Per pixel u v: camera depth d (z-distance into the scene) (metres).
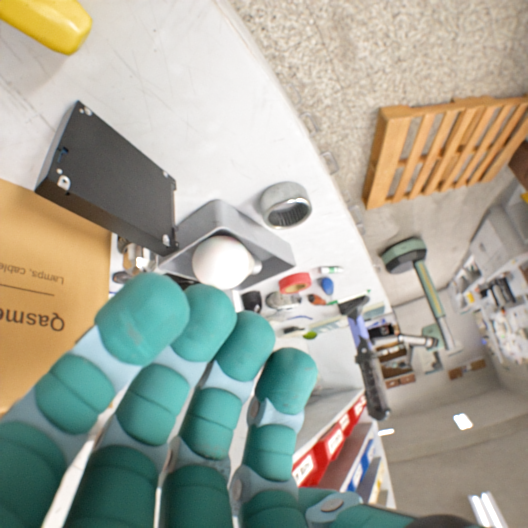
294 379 0.076
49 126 0.133
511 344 3.522
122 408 0.053
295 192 0.234
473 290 4.298
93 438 0.314
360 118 1.188
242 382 0.077
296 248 0.375
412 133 1.315
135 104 0.141
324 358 1.293
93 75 0.116
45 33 0.072
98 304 0.196
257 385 0.081
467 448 2.803
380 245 2.739
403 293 5.513
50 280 0.169
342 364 1.239
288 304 0.528
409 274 4.133
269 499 0.055
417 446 3.244
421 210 2.184
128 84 0.128
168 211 0.185
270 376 0.078
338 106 1.108
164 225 0.175
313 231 0.340
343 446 0.858
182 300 0.052
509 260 2.193
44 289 0.163
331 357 1.277
